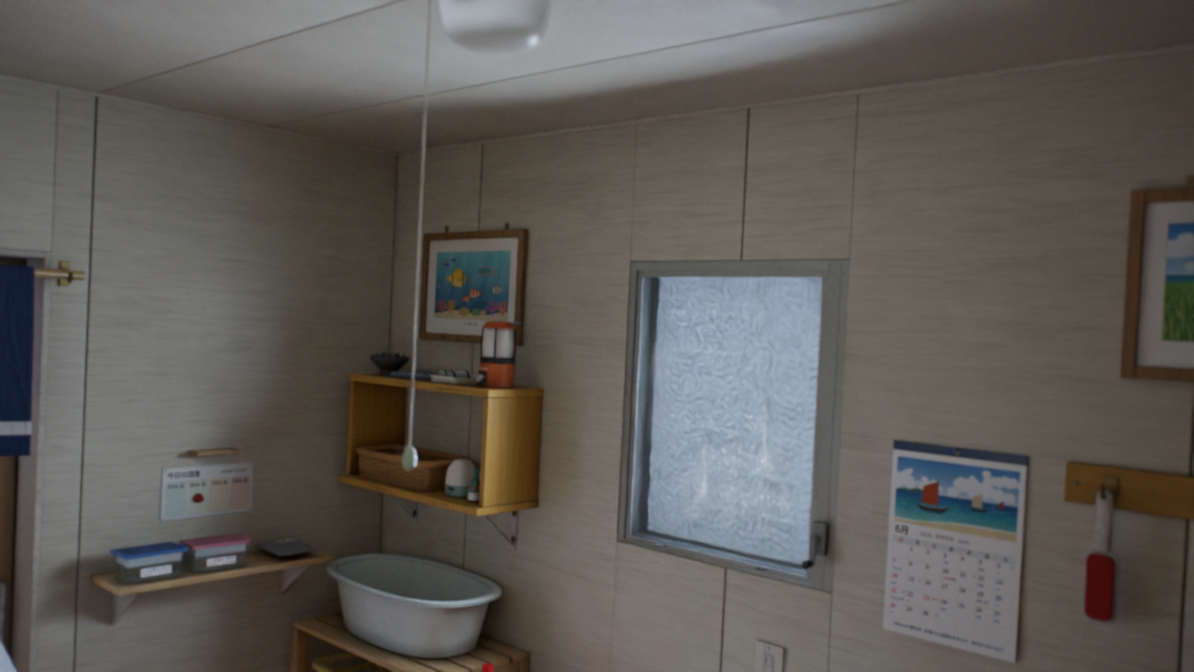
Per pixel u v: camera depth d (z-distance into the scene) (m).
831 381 2.099
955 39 1.690
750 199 2.241
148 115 2.559
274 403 2.860
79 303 2.457
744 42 1.767
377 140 2.934
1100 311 1.744
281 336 2.866
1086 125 1.766
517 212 2.759
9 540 2.482
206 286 2.695
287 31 1.837
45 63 2.176
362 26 1.782
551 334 2.660
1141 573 1.693
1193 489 1.629
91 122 2.458
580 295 2.591
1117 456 1.721
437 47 1.896
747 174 2.248
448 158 2.966
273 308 2.844
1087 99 1.766
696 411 2.346
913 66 1.869
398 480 2.792
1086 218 1.763
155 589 2.458
